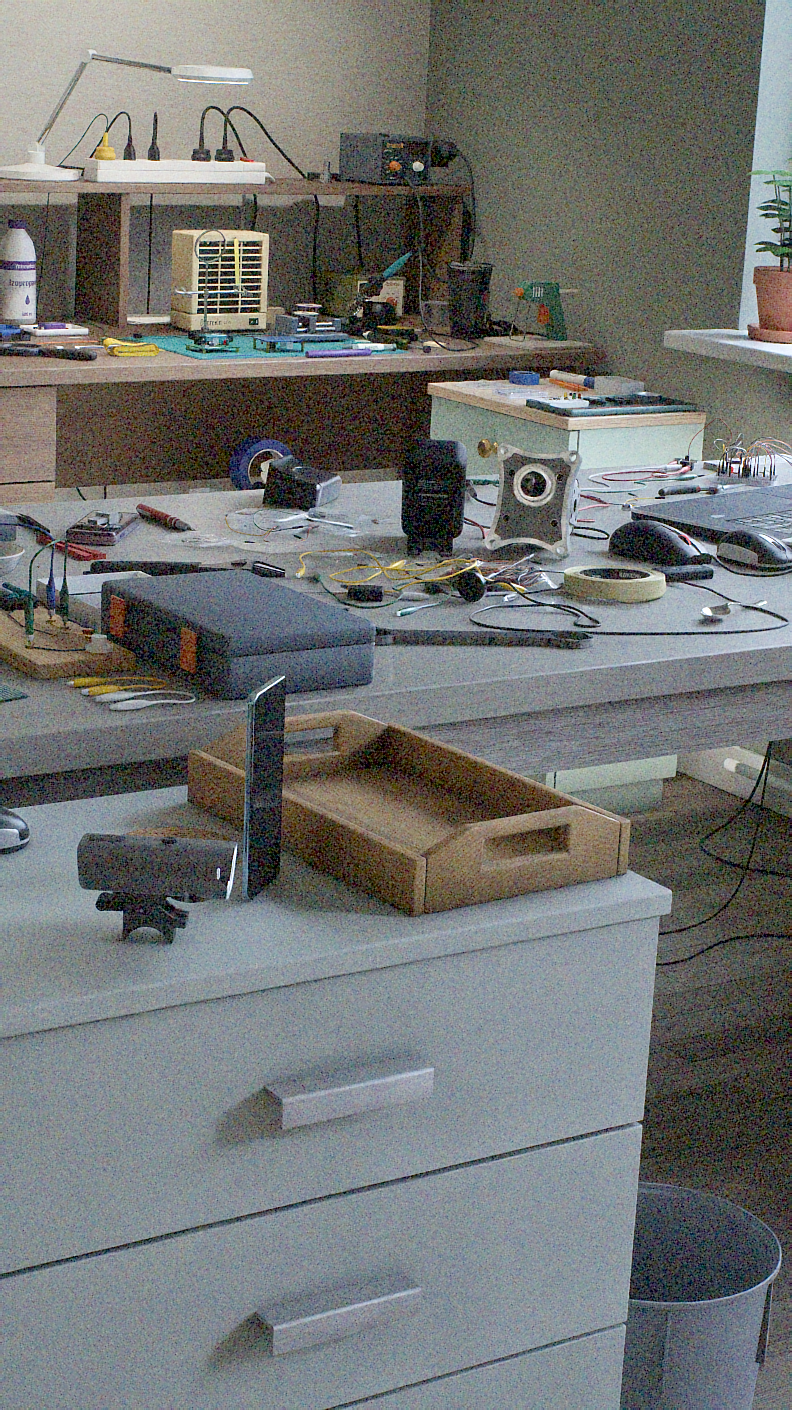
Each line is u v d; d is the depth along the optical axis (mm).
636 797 4495
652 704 2527
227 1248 1801
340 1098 1790
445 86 5203
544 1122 1939
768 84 4413
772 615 2671
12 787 2154
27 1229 1704
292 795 1982
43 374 4179
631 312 4765
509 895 1905
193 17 4933
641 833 4383
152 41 4898
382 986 1820
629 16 4681
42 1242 1713
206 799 2074
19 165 4679
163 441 5026
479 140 5121
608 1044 1956
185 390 5025
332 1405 1892
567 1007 1923
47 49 4785
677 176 4612
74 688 2244
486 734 2421
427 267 5022
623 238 4763
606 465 4259
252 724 1830
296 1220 1830
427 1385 1941
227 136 5037
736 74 4449
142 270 5008
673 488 3350
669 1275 2432
